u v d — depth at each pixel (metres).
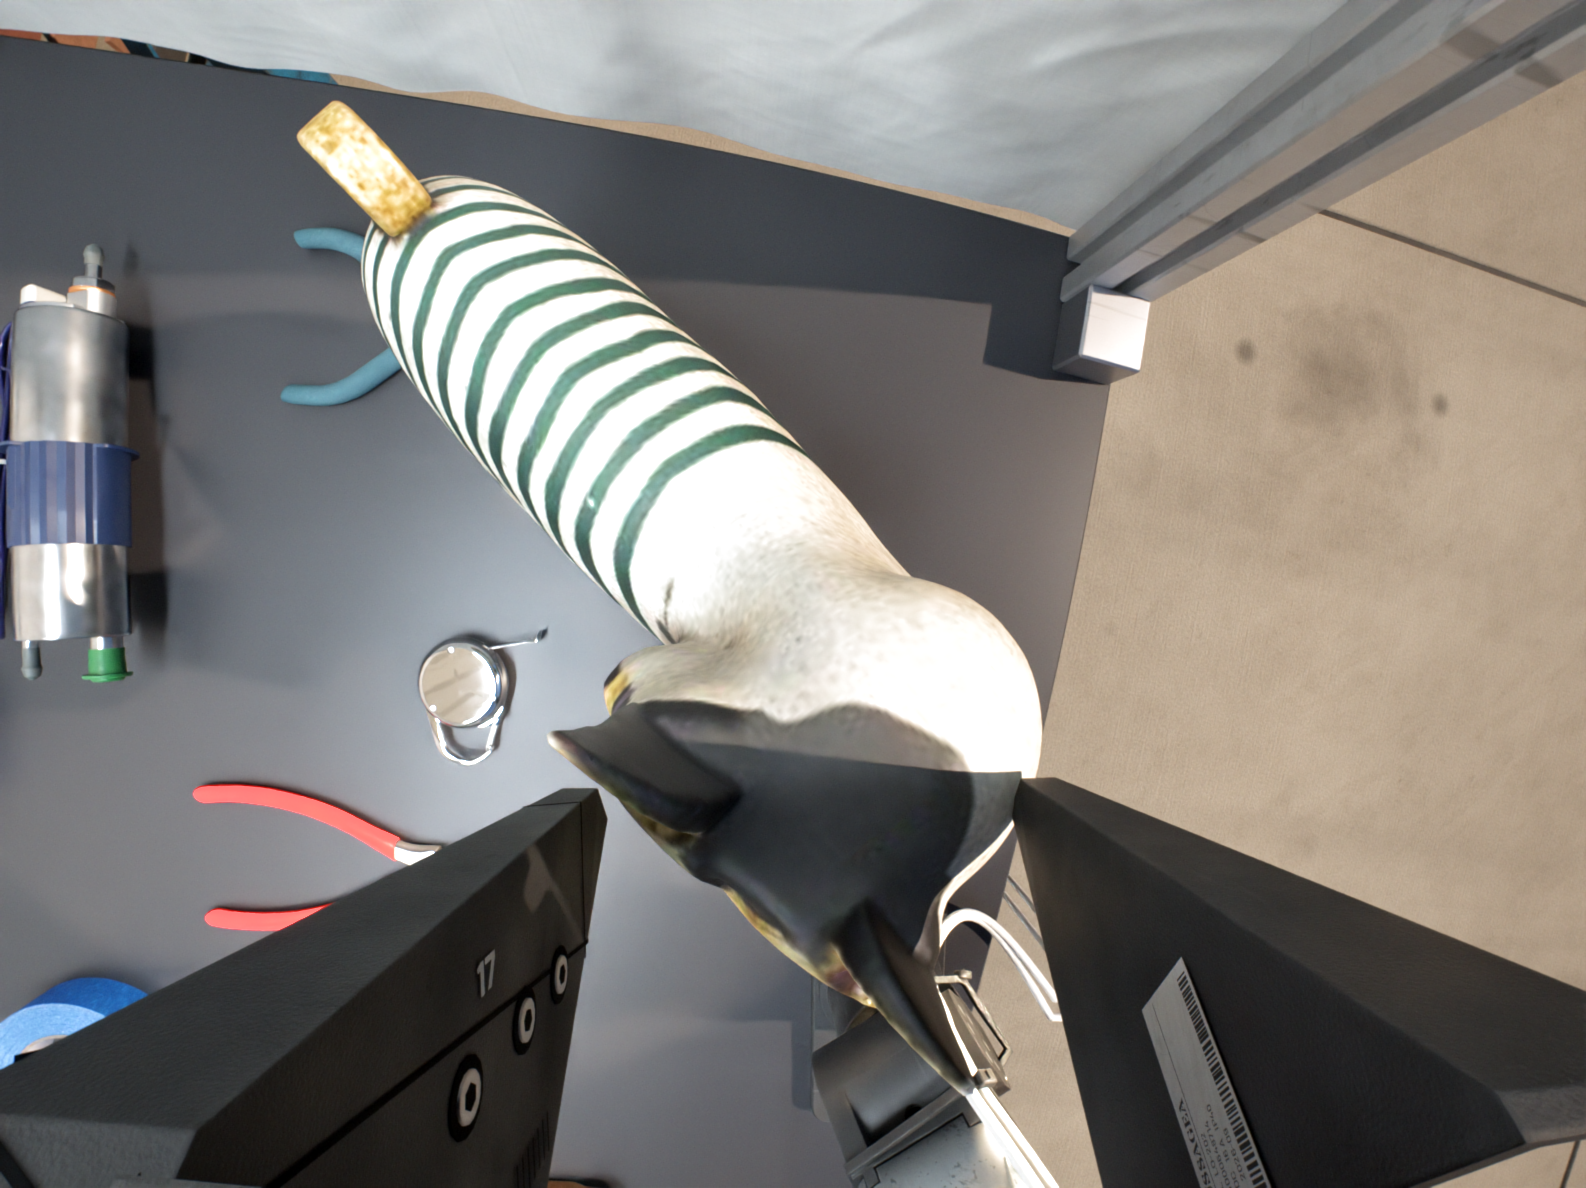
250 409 0.368
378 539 0.379
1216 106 0.272
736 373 0.391
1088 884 0.099
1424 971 0.051
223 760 0.377
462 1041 0.070
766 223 0.388
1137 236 0.321
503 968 0.083
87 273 0.329
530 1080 0.088
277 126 0.361
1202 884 0.073
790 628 0.140
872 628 0.134
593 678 0.393
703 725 0.127
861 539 0.178
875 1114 0.274
